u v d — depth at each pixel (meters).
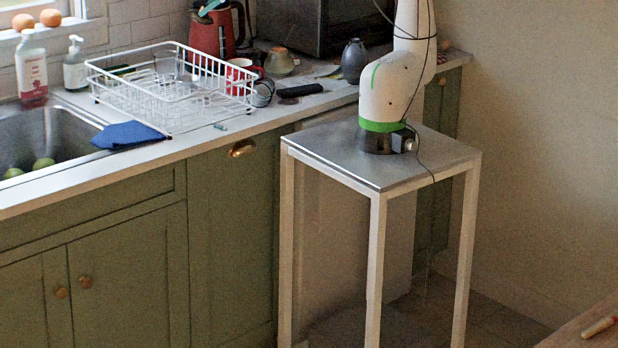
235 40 3.679
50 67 3.160
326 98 3.214
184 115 2.839
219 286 3.150
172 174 2.875
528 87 3.560
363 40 3.630
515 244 3.783
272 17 3.611
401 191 2.796
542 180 3.623
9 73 3.064
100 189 2.697
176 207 2.912
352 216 3.455
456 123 3.813
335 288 3.505
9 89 3.080
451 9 3.701
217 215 3.052
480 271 3.922
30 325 2.672
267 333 3.372
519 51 3.546
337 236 3.428
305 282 3.376
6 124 2.960
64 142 3.064
